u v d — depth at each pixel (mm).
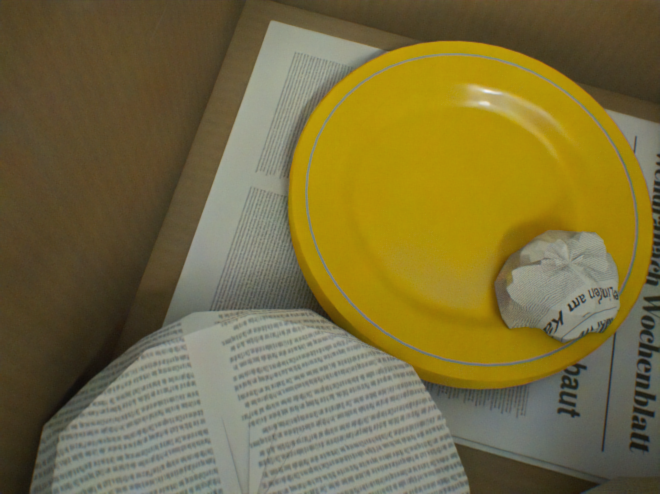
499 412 381
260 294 395
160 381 297
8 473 274
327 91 445
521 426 379
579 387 389
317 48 456
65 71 225
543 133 416
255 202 414
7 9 183
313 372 304
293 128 434
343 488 285
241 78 446
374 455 292
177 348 304
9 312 235
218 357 303
